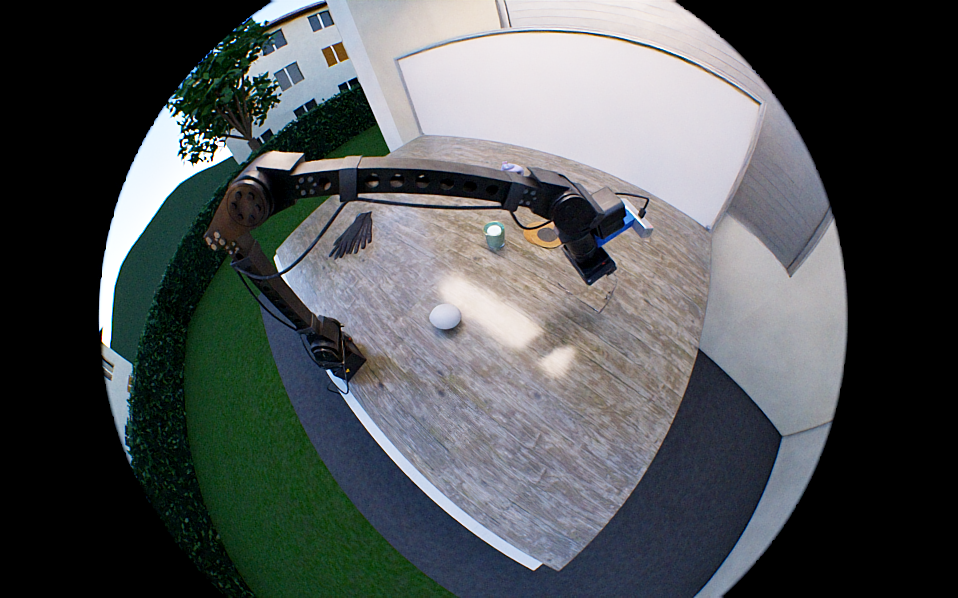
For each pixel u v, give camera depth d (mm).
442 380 551
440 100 997
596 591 533
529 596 624
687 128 375
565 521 349
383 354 609
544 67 540
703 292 504
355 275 770
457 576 770
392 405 541
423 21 482
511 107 829
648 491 817
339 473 1169
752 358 683
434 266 713
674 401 409
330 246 897
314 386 1494
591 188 778
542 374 516
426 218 833
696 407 946
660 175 628
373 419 531
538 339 554
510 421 482
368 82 1099
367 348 627
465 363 560
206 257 3103
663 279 555
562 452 428
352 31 570
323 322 448
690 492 700
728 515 430
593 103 575
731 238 531
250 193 134
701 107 258
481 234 741
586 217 289
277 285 293
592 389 476
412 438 497
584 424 446
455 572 788
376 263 773
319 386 1486
